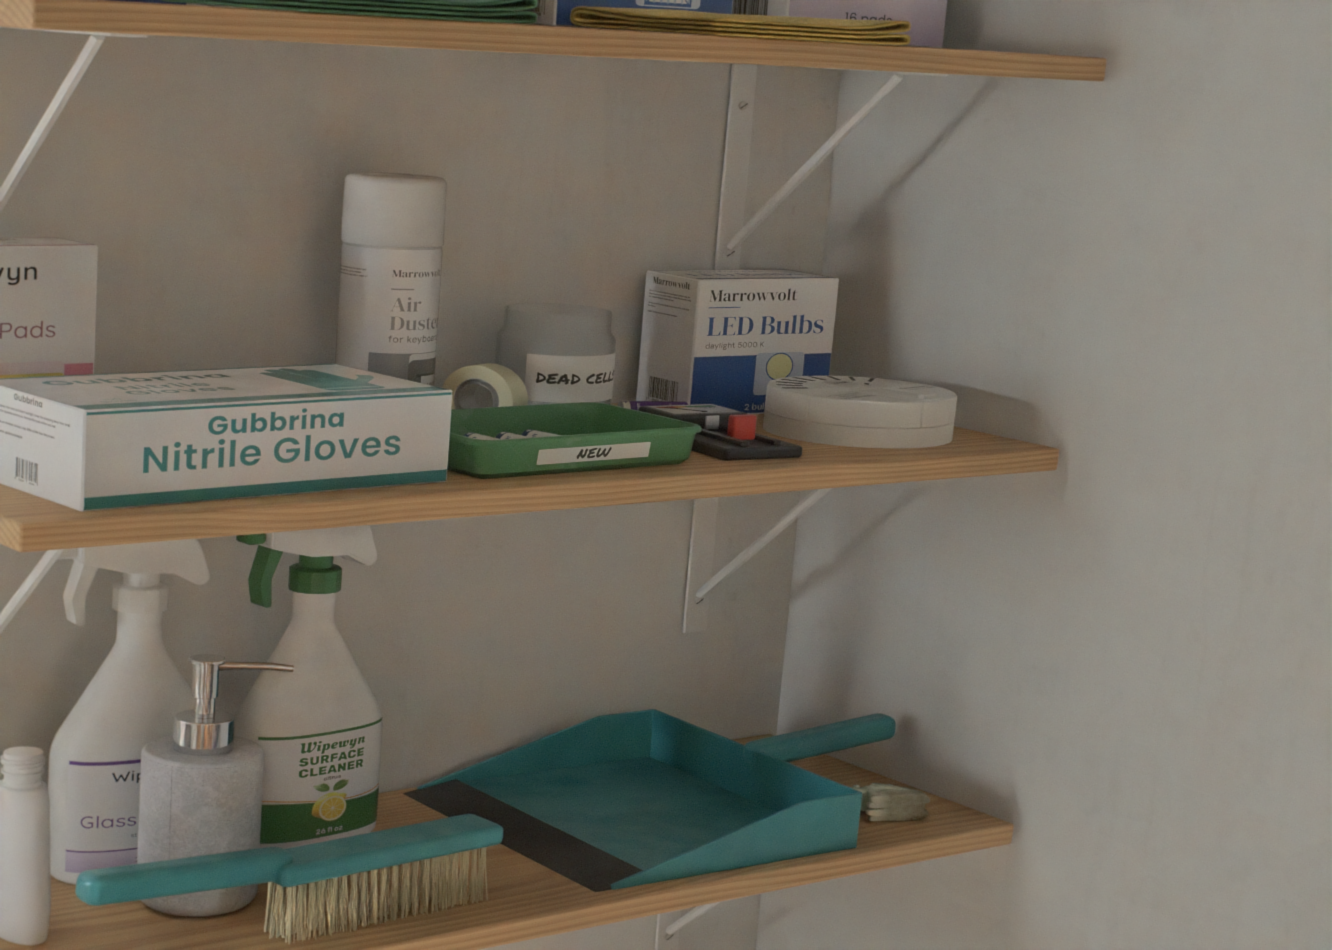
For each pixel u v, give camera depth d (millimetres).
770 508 2025
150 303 1662
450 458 1567
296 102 1691
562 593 1921
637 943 2050
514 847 1751
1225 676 1722
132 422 1392
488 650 1892
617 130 1850
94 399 1412
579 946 2014
